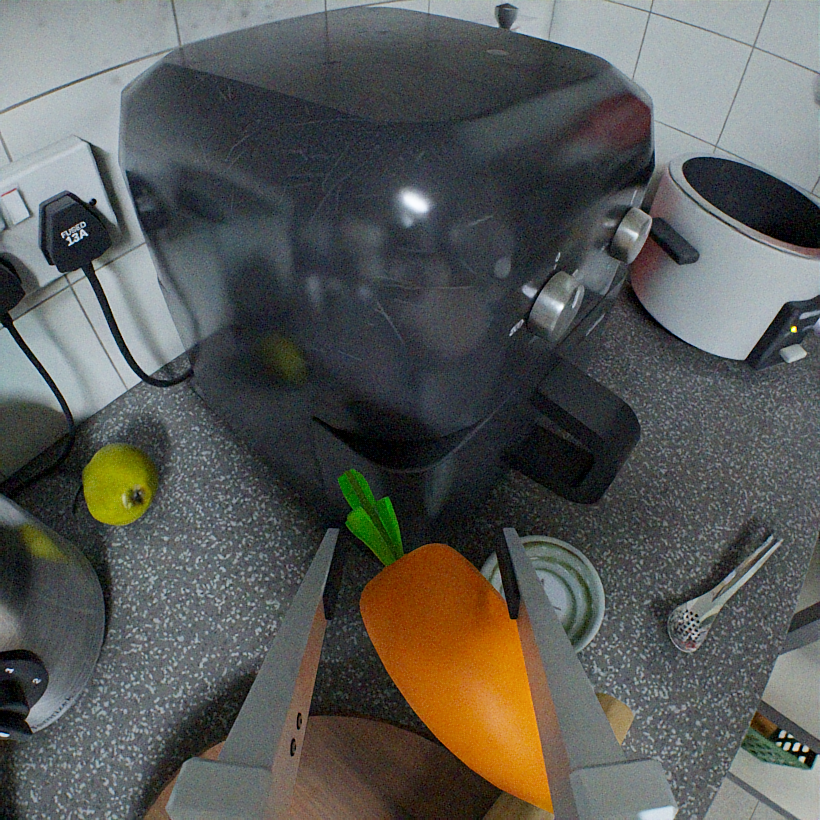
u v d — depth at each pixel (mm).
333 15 296
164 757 278
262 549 382
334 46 236
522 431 353
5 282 270
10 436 386
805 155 532
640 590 368
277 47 236
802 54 460
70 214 283
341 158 162
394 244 167
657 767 66
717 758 283
